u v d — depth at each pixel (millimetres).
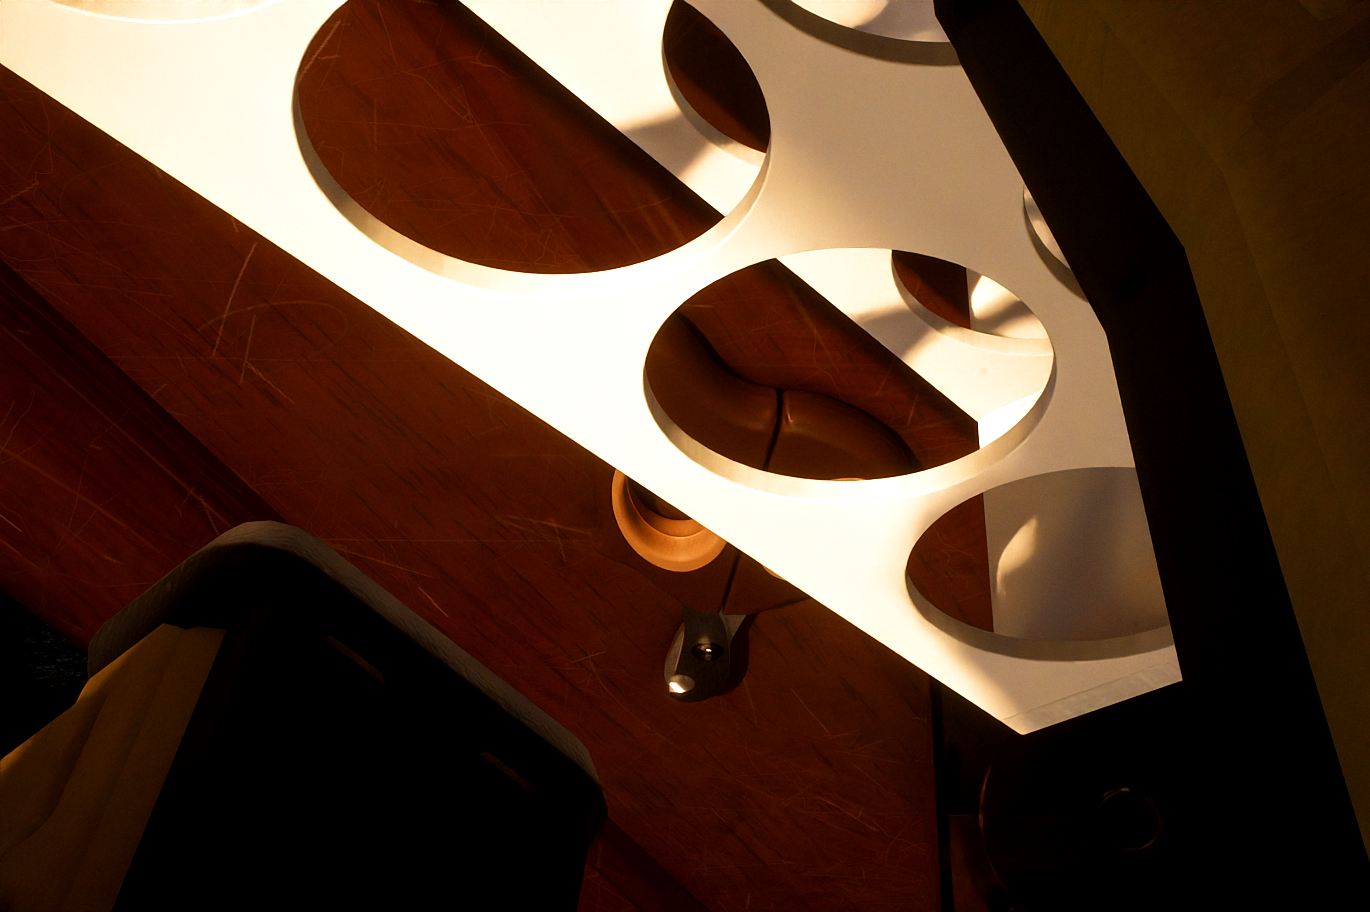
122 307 319
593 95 217
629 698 424
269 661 75
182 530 349
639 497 360
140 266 310
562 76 215
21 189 296
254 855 69
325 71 274
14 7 148
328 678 77
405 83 276
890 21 256
